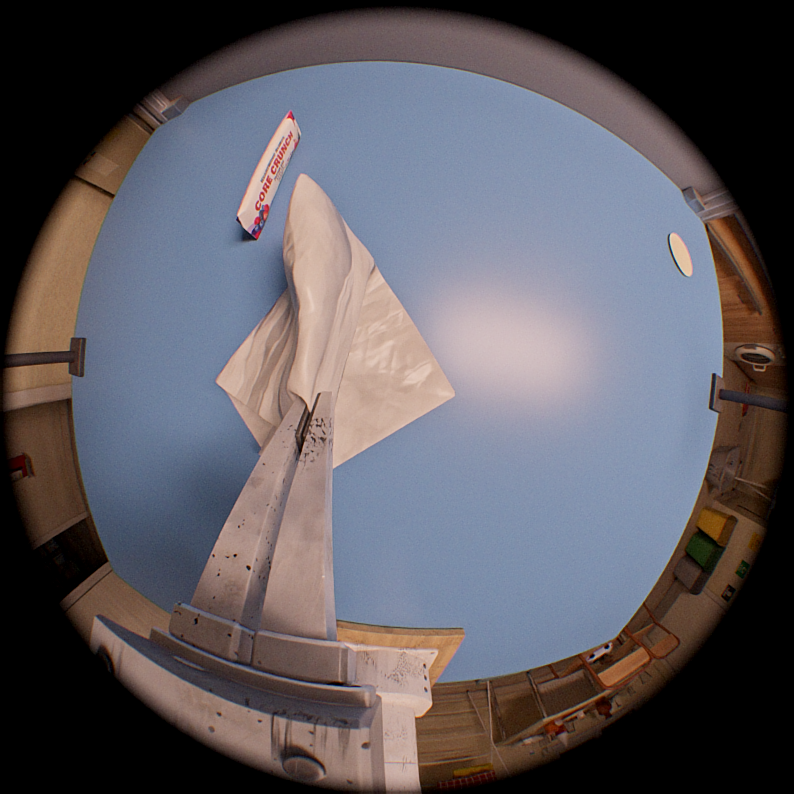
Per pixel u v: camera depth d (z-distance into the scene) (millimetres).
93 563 1234
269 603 51
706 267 202
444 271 213
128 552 253
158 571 254
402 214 206
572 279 213
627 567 259
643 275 210
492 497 237
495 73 158
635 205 197
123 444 229
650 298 214
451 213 206
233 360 195
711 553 840
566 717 515
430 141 194
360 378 213
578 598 262
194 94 136
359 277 158
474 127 190
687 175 132
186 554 247
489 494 236
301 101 179
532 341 220
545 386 225
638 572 264
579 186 198
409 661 227
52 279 273
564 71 97
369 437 226
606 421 230
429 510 237
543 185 200
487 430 229
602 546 250
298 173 198
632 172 187
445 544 242
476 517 239
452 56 140
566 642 279
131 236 195
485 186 202
